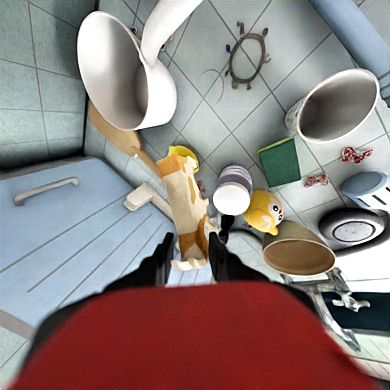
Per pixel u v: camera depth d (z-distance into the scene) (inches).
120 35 7.40
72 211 12.49
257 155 11.63
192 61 9.38
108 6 9.02
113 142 14.94
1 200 9.65
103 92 9.37
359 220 10.64
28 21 7.60
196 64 9.40
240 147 11.70
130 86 11.09
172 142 13.52
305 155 10.47
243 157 12.11
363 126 8.50
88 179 15.10
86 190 14.34
